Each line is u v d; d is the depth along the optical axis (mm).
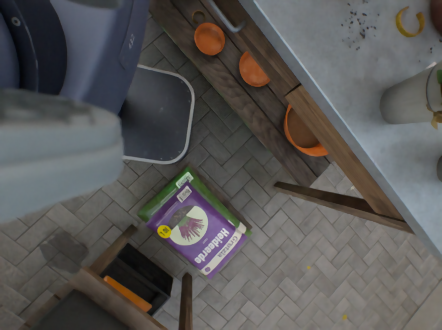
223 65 894
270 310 1315
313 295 1376
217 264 872
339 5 335
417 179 393
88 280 598
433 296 1607
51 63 141
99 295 607
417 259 1547
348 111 352
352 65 347
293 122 947
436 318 1630
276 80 453
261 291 1298
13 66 123
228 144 1186
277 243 1294
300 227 1320
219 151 1178
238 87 914
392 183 381
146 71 841
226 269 1235
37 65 130
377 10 350
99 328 550
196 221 835
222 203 1068
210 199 946
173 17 839
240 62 884
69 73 158
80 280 593
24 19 119
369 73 355
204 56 874
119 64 195
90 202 1057
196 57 868
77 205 1045
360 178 493
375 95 361
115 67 190
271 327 1325
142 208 938
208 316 1231
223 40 865
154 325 646
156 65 1079
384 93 359
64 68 154
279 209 1286
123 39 187
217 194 1059
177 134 883
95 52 160
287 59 342
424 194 399
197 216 836
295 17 321
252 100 931
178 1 839
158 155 872
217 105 1157
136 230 1111
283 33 318
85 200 1055
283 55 343
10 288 1009
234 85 909
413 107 308
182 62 1104
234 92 911
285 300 1333
